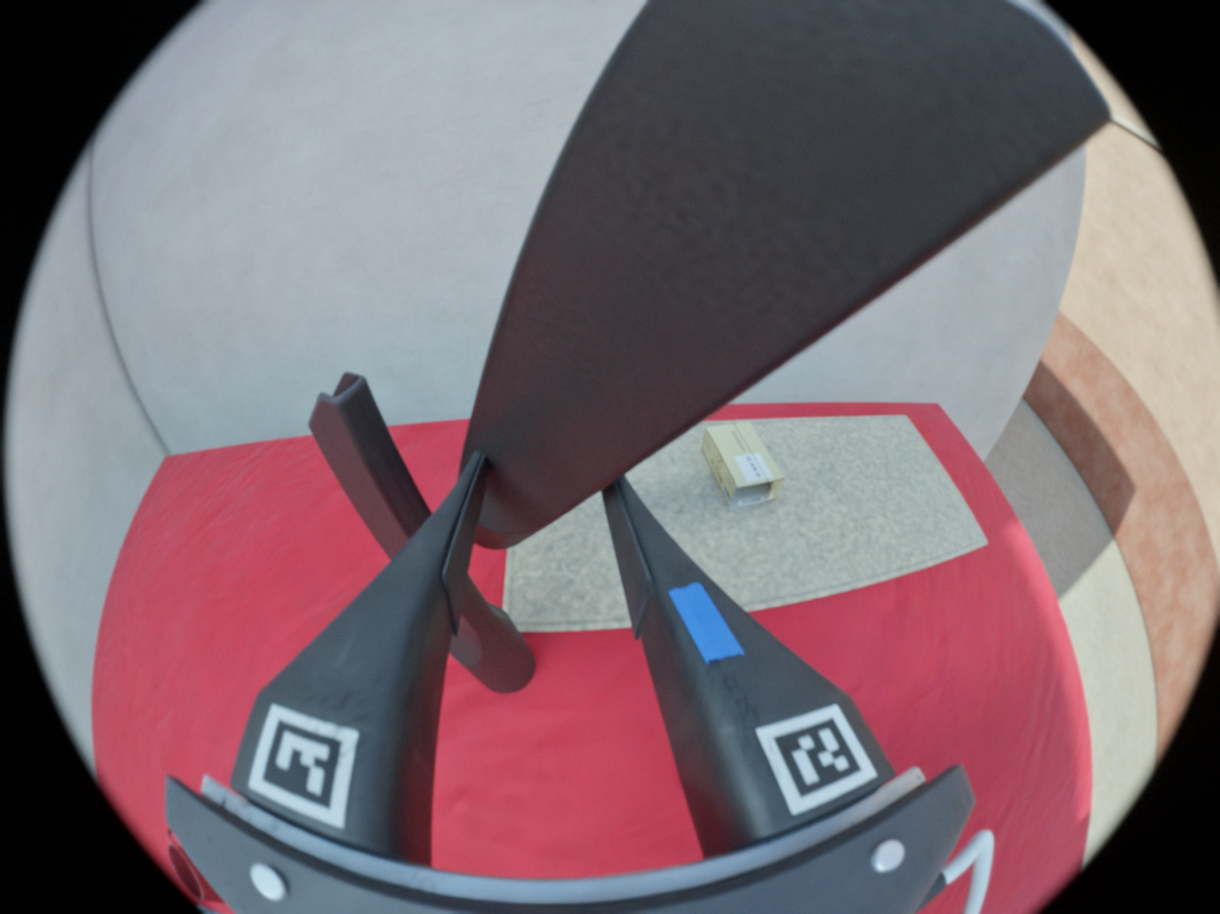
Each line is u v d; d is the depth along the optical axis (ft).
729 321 0.188
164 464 1.648
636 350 0.238
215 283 1.641
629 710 1.025
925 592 1.231
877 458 1.752
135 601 0.811
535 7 1.018
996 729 0.720
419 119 1.421
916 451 1.793
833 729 0.171
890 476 1.665
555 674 1.103
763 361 0.196
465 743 0.912
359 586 1.259
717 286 0.176
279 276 1.838
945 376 3.069
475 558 1.390
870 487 1.618
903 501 1.553
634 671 1.116
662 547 0.350
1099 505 4.018
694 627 0.257
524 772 0.867
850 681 1.032
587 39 1.228
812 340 0.172
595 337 0.246
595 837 0.726
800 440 1.834
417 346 2.474
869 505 1.545
